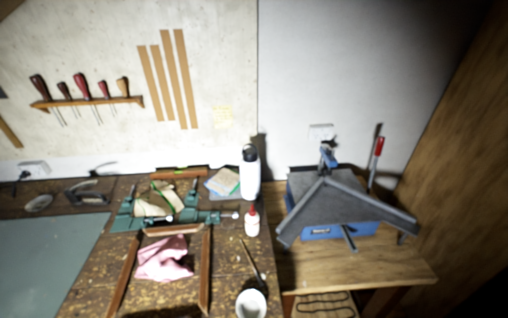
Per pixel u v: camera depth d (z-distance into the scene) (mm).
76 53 847
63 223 958
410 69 1006
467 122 965
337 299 1348
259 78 986
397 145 1254
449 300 1109
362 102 1086
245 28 836
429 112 1144
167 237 892
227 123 1063
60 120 998
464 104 973
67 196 1008
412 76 1026
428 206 1186
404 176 1342
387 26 897
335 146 1229
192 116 1030
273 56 936
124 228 927
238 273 769
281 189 1262
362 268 888
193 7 787
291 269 893
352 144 1229
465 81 965
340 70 988
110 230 921
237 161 1246
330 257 928
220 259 812
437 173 1121
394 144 1249
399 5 858
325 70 984
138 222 950
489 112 884
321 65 970
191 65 900
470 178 968
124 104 975
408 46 947
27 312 692
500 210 870
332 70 986
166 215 960
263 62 948
